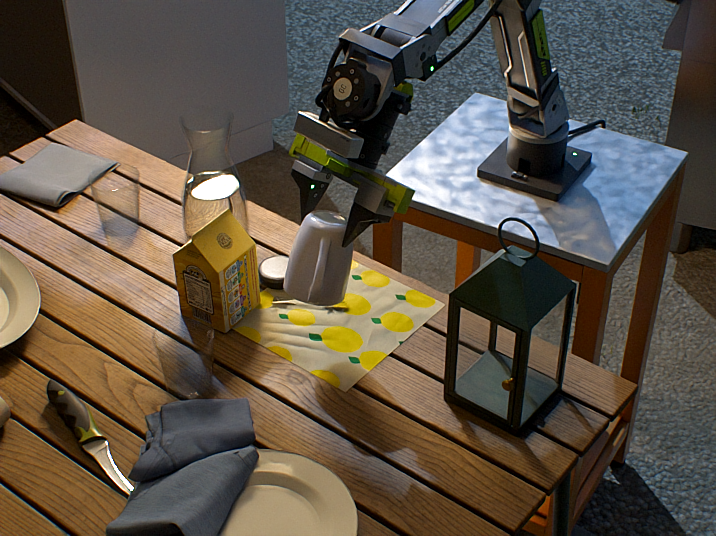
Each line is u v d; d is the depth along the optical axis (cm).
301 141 145.8
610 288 169.8
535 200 177.1
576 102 352.5
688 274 282.9
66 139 194.6
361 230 141.7
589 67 371.1
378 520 129.5
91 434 136.5
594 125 195.0
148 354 150.7
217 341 152.9
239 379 146.9
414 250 290.3
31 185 180.1
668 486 227.4
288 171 319.9
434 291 161.7
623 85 361.4
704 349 260.5
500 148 186.6
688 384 251.1
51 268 165.8
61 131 196.8
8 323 153.2
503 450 137.2
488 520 129.5
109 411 142.3
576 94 356.6
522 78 168.5
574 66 371.6
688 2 249.6
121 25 277.1
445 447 137.5
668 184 182.6
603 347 260.8
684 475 229.7
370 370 148.4
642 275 202.3
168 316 157.0
